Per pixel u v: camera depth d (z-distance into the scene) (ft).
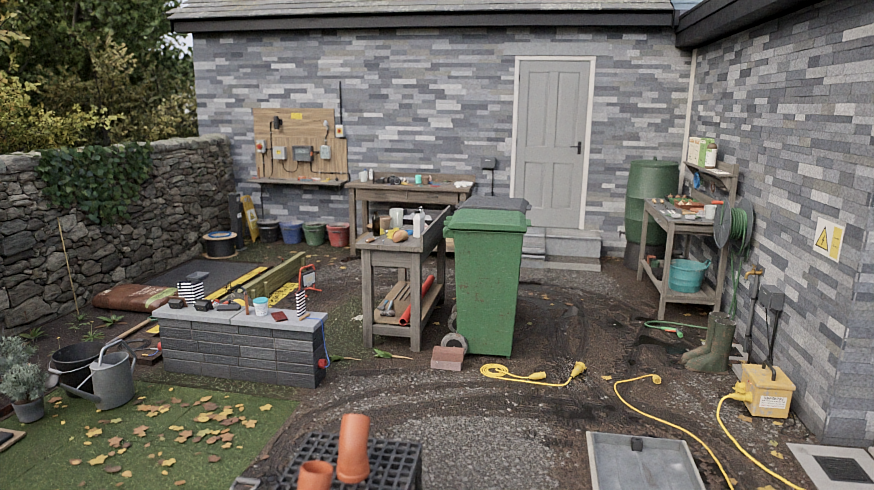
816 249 10.393
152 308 15.392
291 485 6.700
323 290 17.854
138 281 18.430
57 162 15.104
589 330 14.905
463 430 10.179
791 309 11.383
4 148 20.056
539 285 18.650
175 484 8.498
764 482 8.736
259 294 16.828
